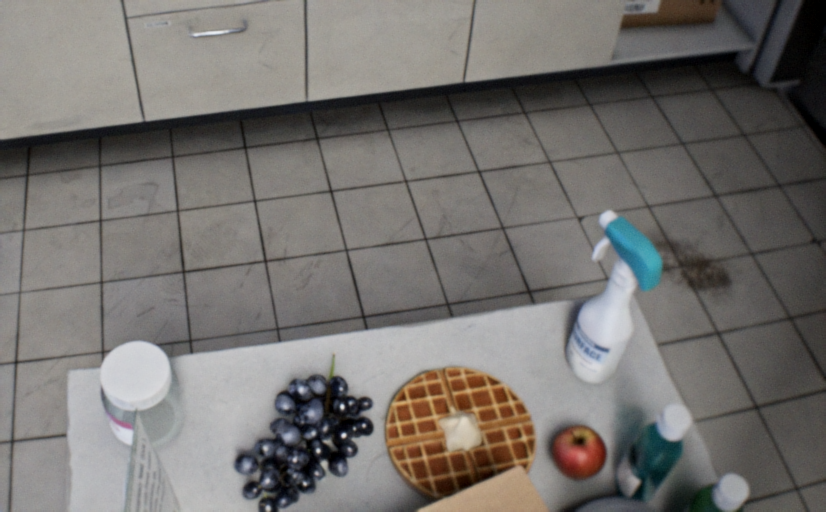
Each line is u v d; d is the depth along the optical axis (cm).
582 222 226.9
